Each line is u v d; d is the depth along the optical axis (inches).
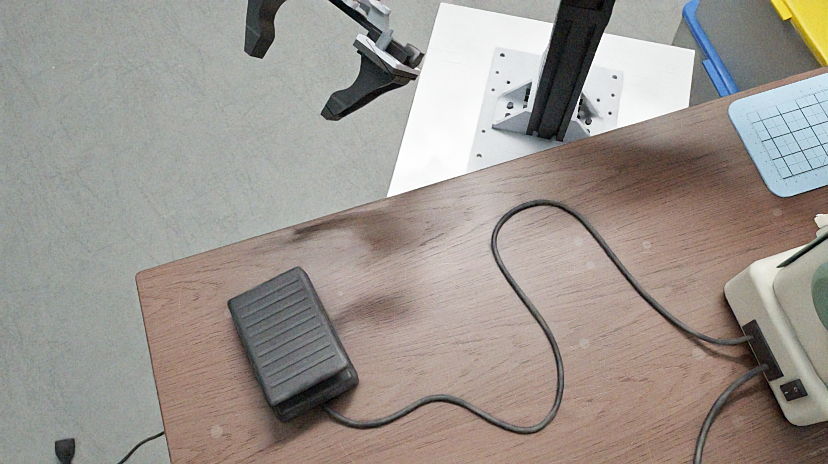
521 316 30.89
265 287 29.87
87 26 72.60
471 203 32.79
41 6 73.53
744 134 33.81
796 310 26.00
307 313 28.99
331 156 67.15
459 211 32.66
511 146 46.07
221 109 69.04
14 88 70.07
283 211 65.20
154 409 59.00
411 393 29.76
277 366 27.90
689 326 30.68
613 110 46.96
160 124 68.51
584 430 29.18
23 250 64.06
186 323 30.90
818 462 28.67
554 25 37.20
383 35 22.17
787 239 32.05
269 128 68.26
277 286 29.83
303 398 28.56
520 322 30.80
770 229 32.22
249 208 65.33
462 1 73.34
